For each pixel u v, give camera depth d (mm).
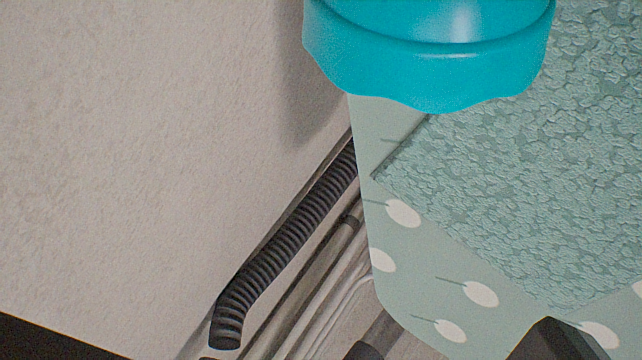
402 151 482
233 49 546
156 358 844
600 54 351
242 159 714
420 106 294
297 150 885
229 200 751
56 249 474
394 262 593
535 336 111
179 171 586
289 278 1367
